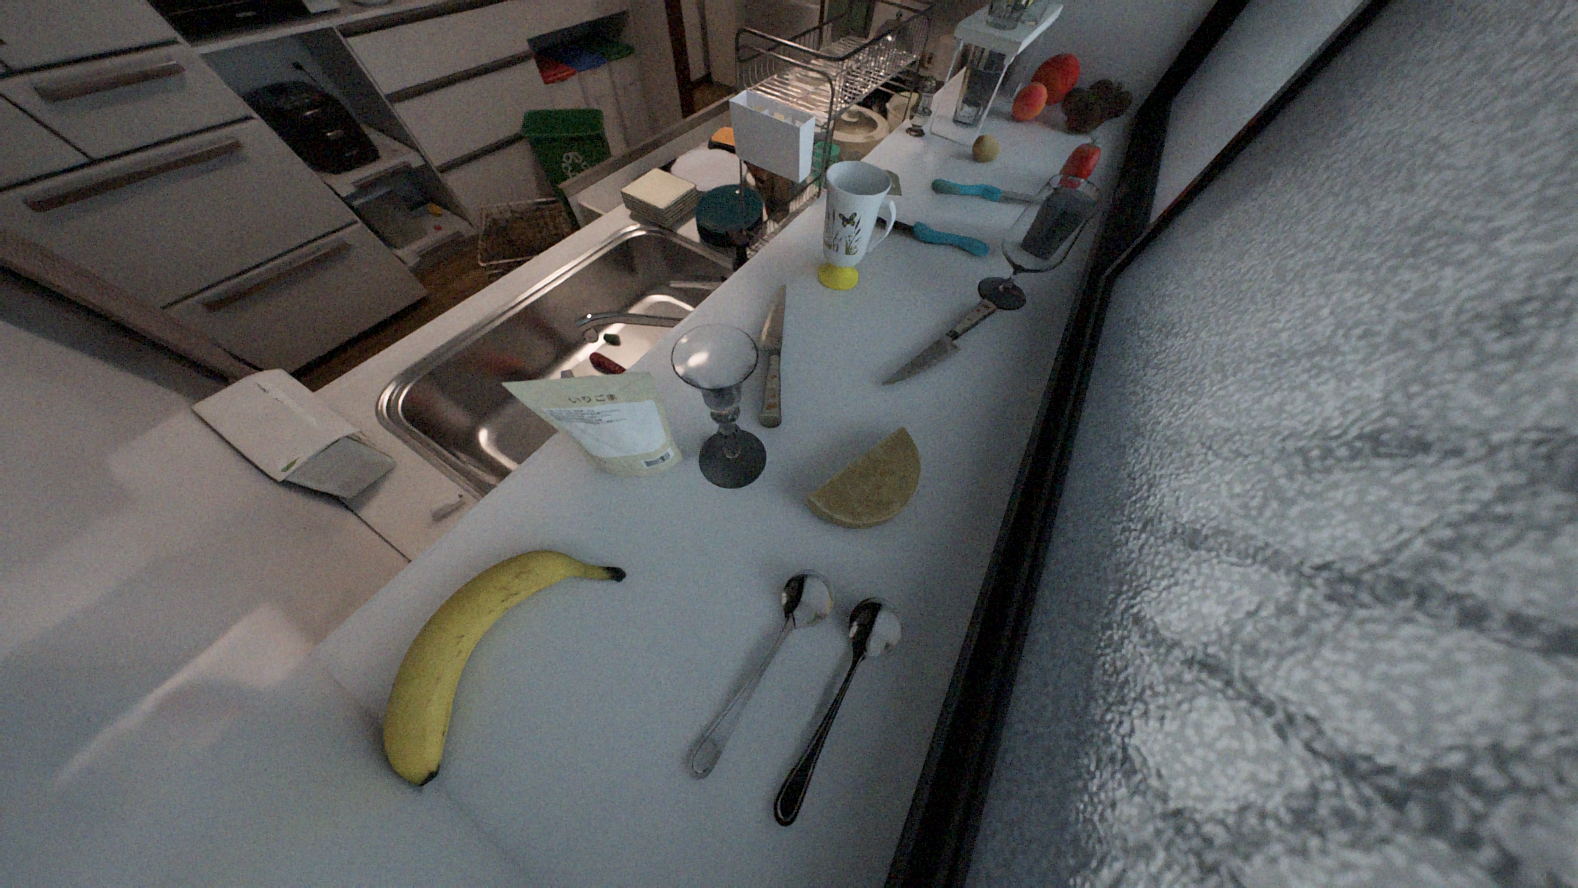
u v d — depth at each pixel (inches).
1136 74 35.43
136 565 10.60
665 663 12.11
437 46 64.66
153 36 41.02
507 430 34.94
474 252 83.87
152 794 6.64
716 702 11.70
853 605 13.36
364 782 9.13
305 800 8.02
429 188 80.25
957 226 25.60
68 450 12.86
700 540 14.09
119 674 7.92
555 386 10.46
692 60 127.45
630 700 11.57
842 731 11.57
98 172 42.06
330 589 15.17
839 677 12.26
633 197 37.68
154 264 47.65
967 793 9.61
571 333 38.55
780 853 10.17
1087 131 34.82
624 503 14.58
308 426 21.60
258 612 11.85
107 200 43.23
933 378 18.80
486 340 31.76
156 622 9.53
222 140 47.14
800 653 12.52
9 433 11.91
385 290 68.00
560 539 13.75
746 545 14.12
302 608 13.23
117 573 10.03
